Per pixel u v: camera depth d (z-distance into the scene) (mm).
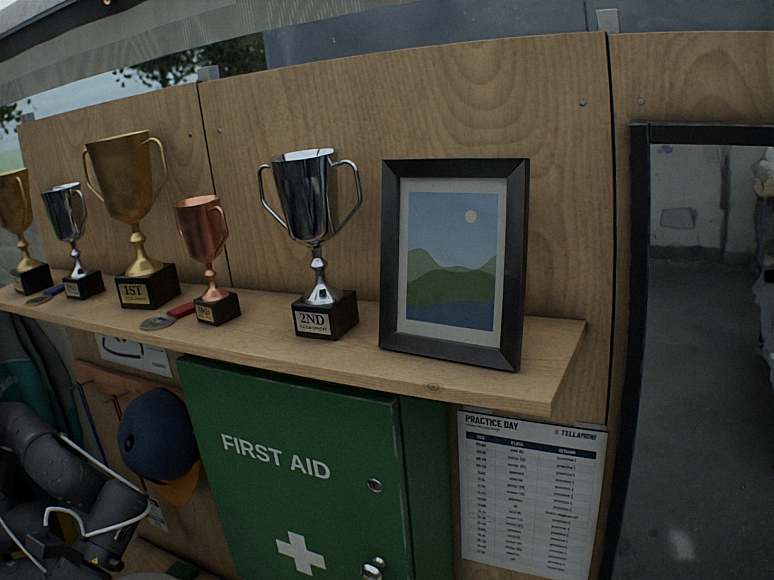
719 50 493
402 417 693
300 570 884
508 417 765
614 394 674
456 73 654
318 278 722
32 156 1172
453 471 847
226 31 907
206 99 862
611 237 620
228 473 890
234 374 798
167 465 1062
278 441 797
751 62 479
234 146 863
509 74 622
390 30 3401
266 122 818
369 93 721
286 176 657
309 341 721
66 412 1458
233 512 924
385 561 769
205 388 844
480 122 659
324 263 716
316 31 3662
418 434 737
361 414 698
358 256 811
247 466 856
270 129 819
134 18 1019
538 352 611
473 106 657
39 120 1118
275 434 795
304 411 749
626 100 563
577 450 724
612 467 705
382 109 719
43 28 1156
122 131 987
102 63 1092
